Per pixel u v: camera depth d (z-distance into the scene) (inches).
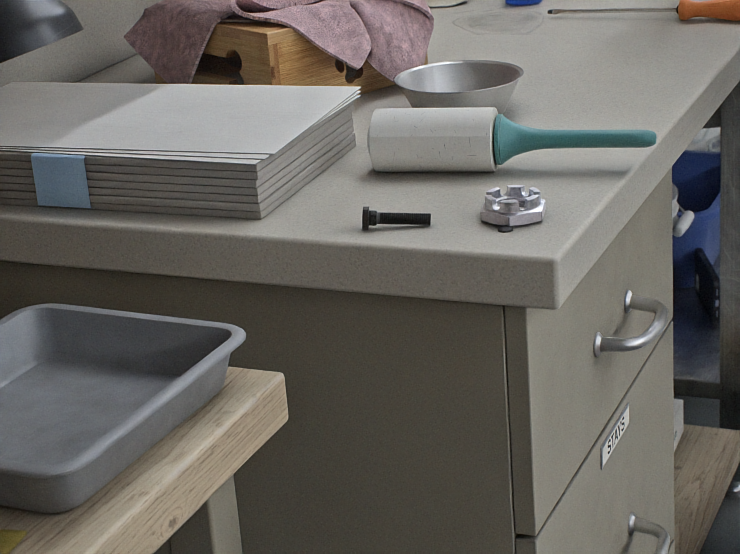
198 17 61.97
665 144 54.99
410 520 50.88
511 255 44.87
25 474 38.11
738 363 97.26
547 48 67.68
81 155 51.04
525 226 46.97
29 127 54.27
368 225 47.60
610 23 71.24
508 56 66.86
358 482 51.15
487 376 47.87
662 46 66.48
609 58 65.24
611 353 55.96
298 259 47.63
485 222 47.56
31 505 39.25
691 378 99.06
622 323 57.05
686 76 61.65
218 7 64.71
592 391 54.04
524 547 49.61
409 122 51.70
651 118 56.59
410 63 62.31
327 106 53.93
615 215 49.63
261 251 48.05
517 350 47.23
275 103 54.82
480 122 51.14
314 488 51.94
